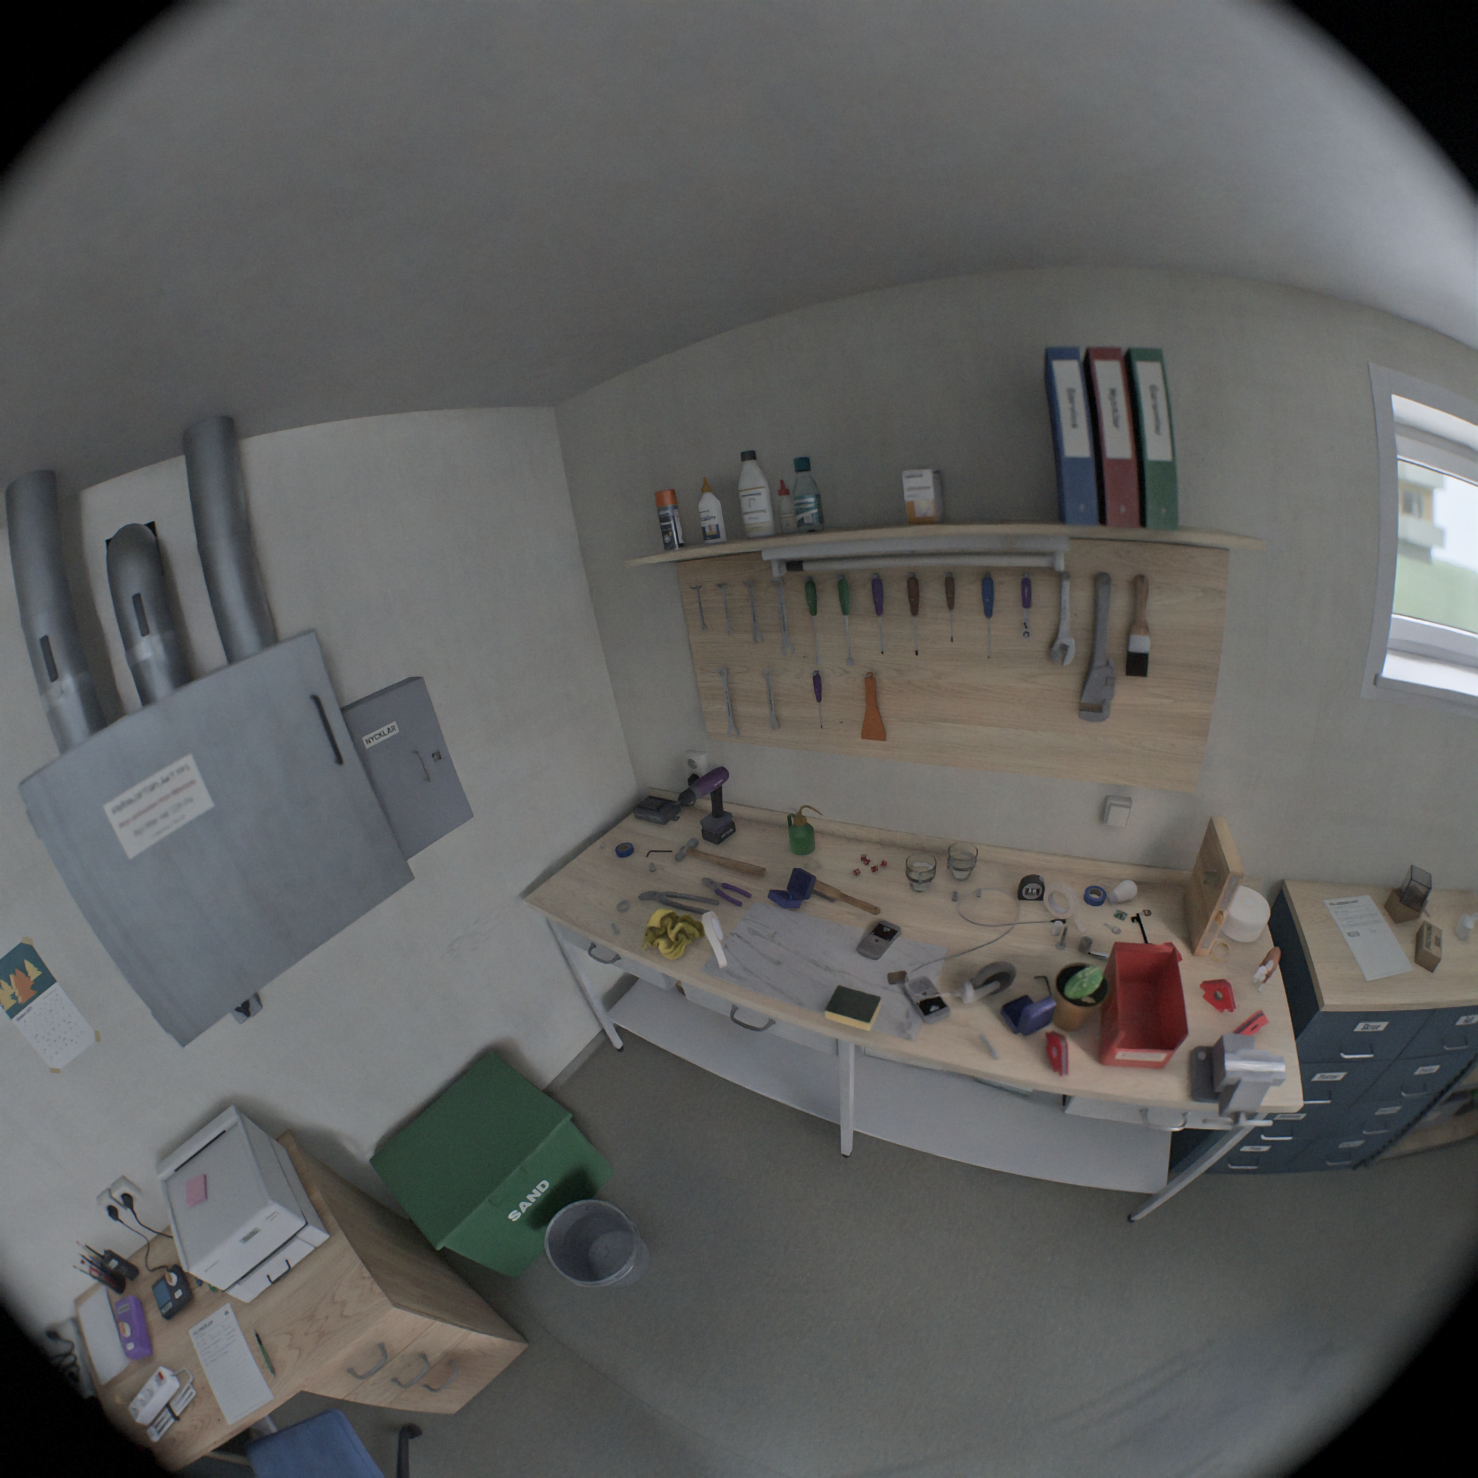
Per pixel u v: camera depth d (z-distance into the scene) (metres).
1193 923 0.882
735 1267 1.045
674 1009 1.851
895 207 0.525
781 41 0.184
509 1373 0.651
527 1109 1.222
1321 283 0.266
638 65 0.207
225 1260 0.334
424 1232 0.808
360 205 0.285
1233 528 0.697
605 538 1.615
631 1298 0.953
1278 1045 0.539
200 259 0.198
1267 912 0.774
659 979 1.376
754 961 1.190
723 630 1.493
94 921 0.371
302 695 0.737
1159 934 0.933
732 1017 1.192
